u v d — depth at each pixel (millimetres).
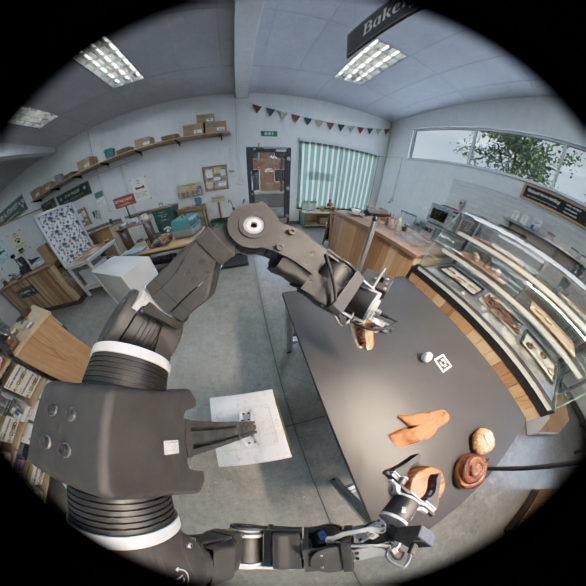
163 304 155
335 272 226
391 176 3293
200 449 150
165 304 156
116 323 118
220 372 1152
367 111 2107
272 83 1323
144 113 1175
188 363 1175
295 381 1140
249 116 1975
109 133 1111
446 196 2193
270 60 733
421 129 1872
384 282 313
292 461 665
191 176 2608
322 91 1567
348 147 2821
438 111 1252
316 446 750
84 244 1542
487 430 225
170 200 2814
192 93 1200
